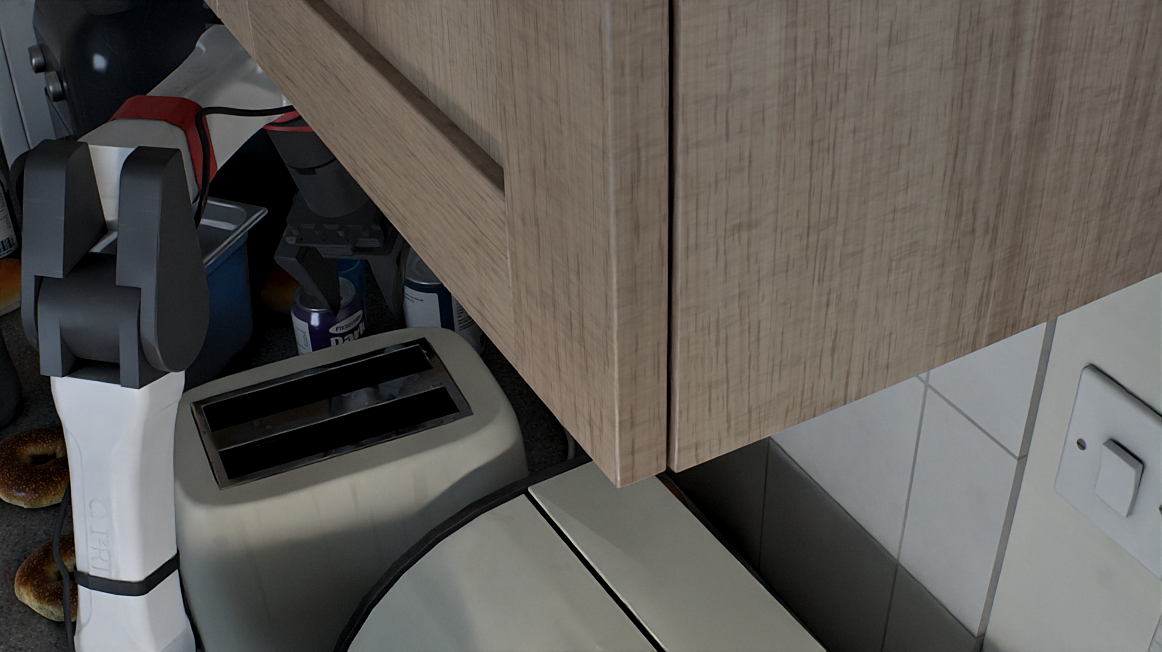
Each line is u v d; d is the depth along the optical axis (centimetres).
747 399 42.5
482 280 47.4
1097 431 66.9
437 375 99.7
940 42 38.6
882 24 37.2
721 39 34.8
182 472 91.8
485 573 86.6
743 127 36.7
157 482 78.2
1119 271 49.3
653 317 38.9
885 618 91.6
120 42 128.9
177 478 91.4
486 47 42.7
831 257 41.0
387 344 103.2
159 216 71.2
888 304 43.5
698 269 38.6
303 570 92.9
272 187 145.2
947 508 81.1
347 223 102.1
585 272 39.1
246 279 130.3
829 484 93.2
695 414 41.7
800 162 38.4
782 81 36.5
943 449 79.8
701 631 80.2
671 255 38.4
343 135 58.1
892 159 40.2
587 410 42.2
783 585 104.0
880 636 92.9
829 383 44.1
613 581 83.9
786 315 41.4
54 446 120.8
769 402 43.1
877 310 43.4
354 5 53.8
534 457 120.8
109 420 74.6
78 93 131.6
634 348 39.2
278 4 61.6
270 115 84.1
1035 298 47.4
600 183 36.3
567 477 91.9
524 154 40.4
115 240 130.4
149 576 78.2
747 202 38.2
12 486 115.7
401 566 89.3
